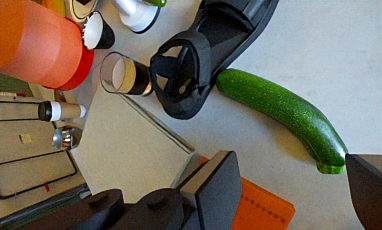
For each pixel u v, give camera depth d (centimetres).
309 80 19.0
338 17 17.5
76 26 42.9
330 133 15.4
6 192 126.4
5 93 206.7
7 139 159.2
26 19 31.1
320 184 18.5
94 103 39.4
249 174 22.8
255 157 22.3
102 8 42.6
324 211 18.4
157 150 28.1
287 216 19.4
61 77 40.5
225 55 22.0
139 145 30.7
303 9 19.2
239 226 22.6
